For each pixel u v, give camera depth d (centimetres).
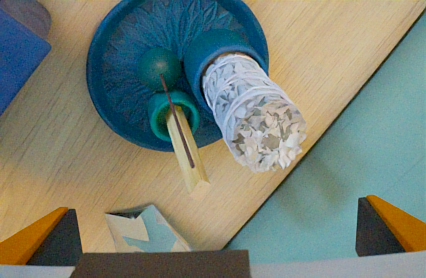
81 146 37.1
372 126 38.2
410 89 36.4
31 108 34.5
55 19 31.6
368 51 38.9
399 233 8.2
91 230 41.6
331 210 37.7
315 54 37.9
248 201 44.1
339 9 36.3
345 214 36.2
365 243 9.8
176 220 43.2
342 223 36.1
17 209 38.7
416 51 37.6
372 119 38.5
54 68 33.4
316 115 41.0
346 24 37.1
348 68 39.3
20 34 24.2
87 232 41.6
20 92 33.7
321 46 37.6
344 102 41.0
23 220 39.4
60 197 39.1
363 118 39.5
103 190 39.7
